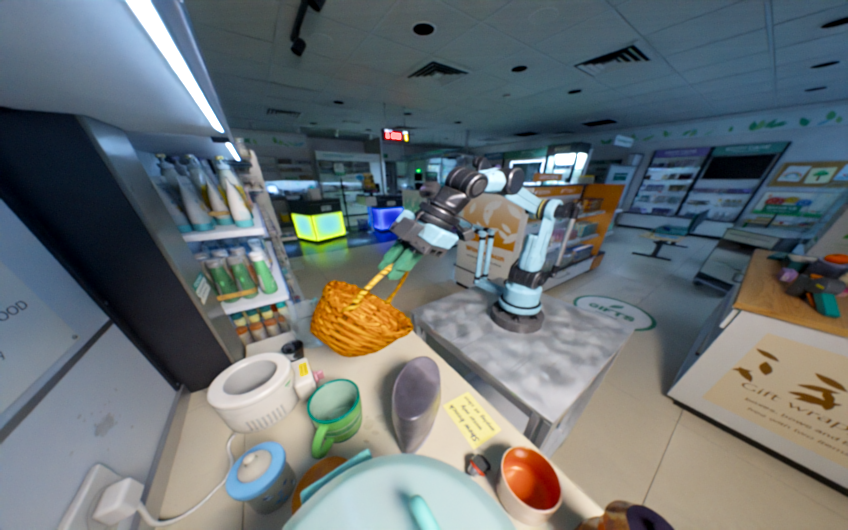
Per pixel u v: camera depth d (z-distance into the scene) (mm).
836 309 826
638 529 219
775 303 922
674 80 2780
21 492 215
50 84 203
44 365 262
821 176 3719
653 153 5166
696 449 1044
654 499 882
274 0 1516
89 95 231
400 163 8562
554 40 1965
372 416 471
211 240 810
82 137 311
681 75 2644
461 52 2154
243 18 1691
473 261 2282
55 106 266
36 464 232
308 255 3631
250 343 749
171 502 347
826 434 866
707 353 1063
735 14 1651
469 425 454
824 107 3550
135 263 389
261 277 687
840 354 796
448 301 856
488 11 1620
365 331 336
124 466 320
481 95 3289
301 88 3042
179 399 470
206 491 359
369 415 473
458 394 519
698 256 3578
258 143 5758
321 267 3147
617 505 246
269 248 1181
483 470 364
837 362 805
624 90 3100
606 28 1806
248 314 796
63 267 335
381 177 7225
